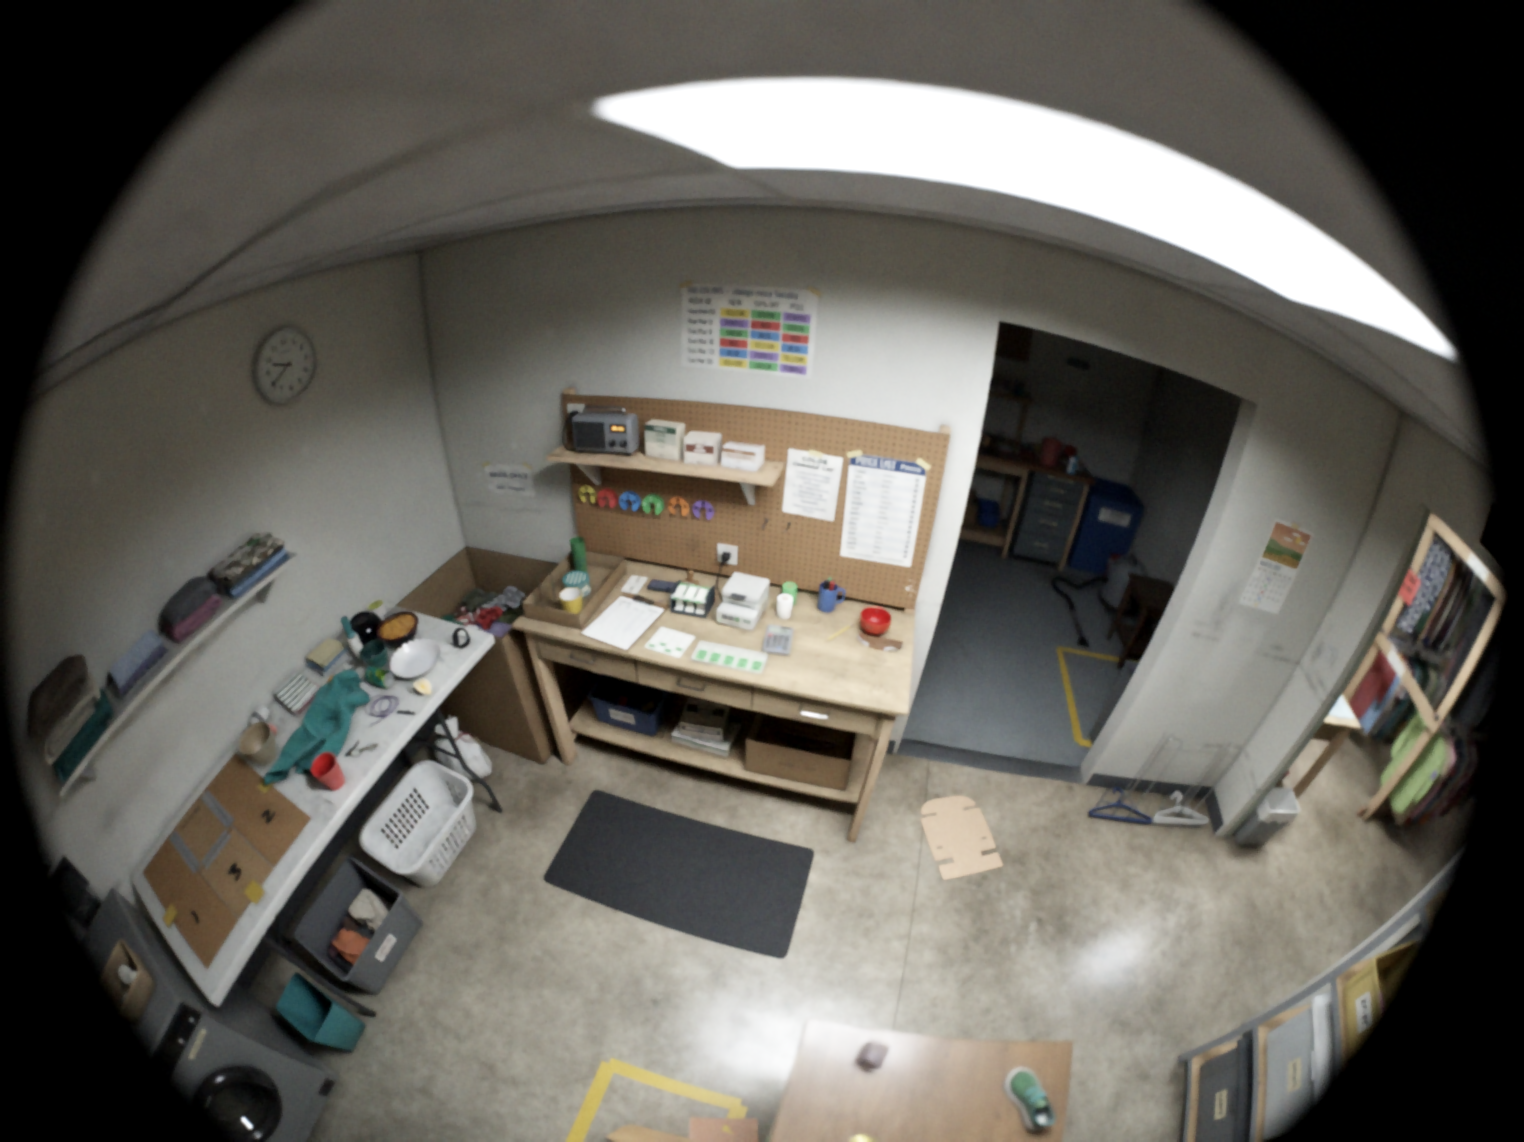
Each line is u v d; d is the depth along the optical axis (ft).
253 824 3.967
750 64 0.996
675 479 7.255
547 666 7.667
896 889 7.113
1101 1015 5.019
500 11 0.516
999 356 13.510
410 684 6.035
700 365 6.437
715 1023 5.495
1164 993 5.006
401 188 1.921
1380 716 7.243
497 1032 5.010
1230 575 5.687
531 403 7.349
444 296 6.638
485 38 0.620
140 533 3.221
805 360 6.071
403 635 6.362
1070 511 13.403
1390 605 3.870
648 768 8.857
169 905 2.749
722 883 7.194
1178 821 7.401
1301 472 4.531
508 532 8.862
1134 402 12.860
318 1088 3.279
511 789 8.274
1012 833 7.778
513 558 8.921
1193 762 7.514
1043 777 8.661
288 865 3.744
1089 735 9.411
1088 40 0.482
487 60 0.743
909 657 6.706
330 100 0.625
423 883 6.426
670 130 1.801
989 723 9.774
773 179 3.196
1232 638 6.128
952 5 0.522
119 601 3.011
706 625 7.120
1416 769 4.945
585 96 1.187
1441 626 5.266
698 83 1.133
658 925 6.613
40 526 1.762
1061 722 9.730
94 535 2.563
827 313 5.689
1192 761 7.509
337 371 5.642
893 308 5.449
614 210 5.264
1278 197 0.727
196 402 3.620
